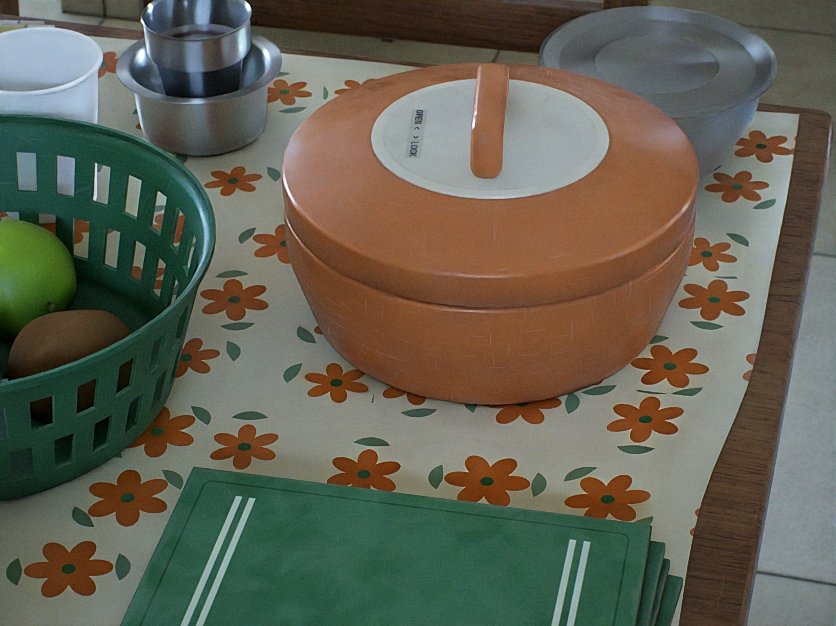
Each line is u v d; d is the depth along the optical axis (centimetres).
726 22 122.3
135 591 90.6
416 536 89.9
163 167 104.6
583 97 106.4
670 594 89.3
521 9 165.8
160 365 96.4
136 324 107.3
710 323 107.4
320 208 99.5
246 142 122.6
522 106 105.4
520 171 100.0
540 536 89.9
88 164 107.7
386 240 97.0
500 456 98.3
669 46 120.5
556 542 89.5
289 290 110.3
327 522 90.7
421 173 99.9
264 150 122.7
